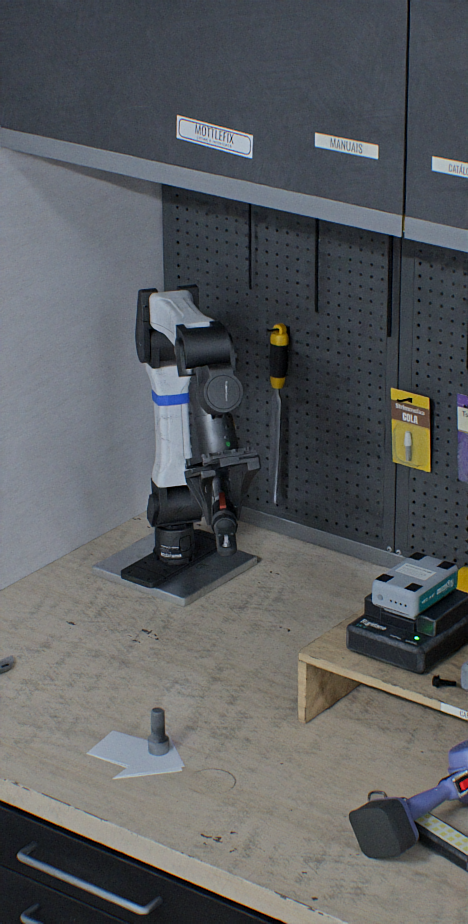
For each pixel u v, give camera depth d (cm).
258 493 386.8
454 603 324.4
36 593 367.9
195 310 346.2
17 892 323.7
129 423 386.4
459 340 351.5
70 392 371.6
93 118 330.2
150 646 352.0
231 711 334.2
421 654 318.2
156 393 361.7
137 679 342.7
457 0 287.5
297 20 303.1
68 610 362.7
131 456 389.1
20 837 319.2
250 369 378.7
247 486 336.9
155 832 305.5
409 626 322.2
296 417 376.2
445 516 364.5
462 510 362.1
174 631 356.3
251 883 295.0
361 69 299.6
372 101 300.3
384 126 300.5
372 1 295.1
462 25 288.3
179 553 371.1
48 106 334.7
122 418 384.5
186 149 321.8
